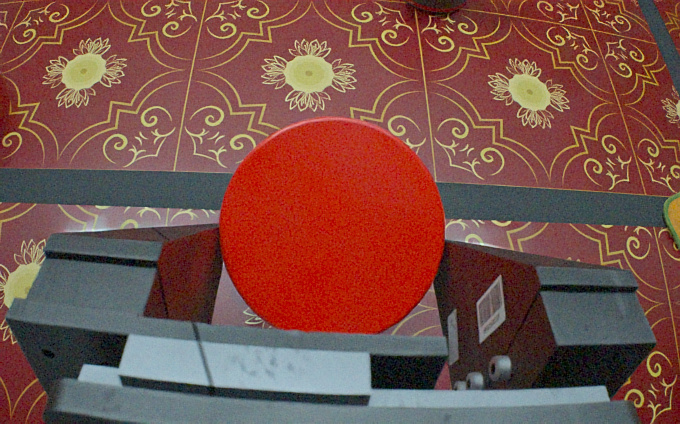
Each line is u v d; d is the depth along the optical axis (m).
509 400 0.087
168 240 0.109
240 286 0.175
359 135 0.178
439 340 0.090
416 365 0.089
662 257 0.364
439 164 0.379
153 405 0.075
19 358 0.293
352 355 0.086
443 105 0.402
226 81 0.394
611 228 0.370
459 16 0.448
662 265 0.361
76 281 0.096
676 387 0.321
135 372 0.079
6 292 0.310
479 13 0.453
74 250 0.099
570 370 0.101
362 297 0.177
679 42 0.478
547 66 0.433
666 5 0.504
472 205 0.367
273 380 0.081
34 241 0.327
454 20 0.445
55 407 0.072
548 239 0.361
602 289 0.106
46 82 0.382
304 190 0.176
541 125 0.404
